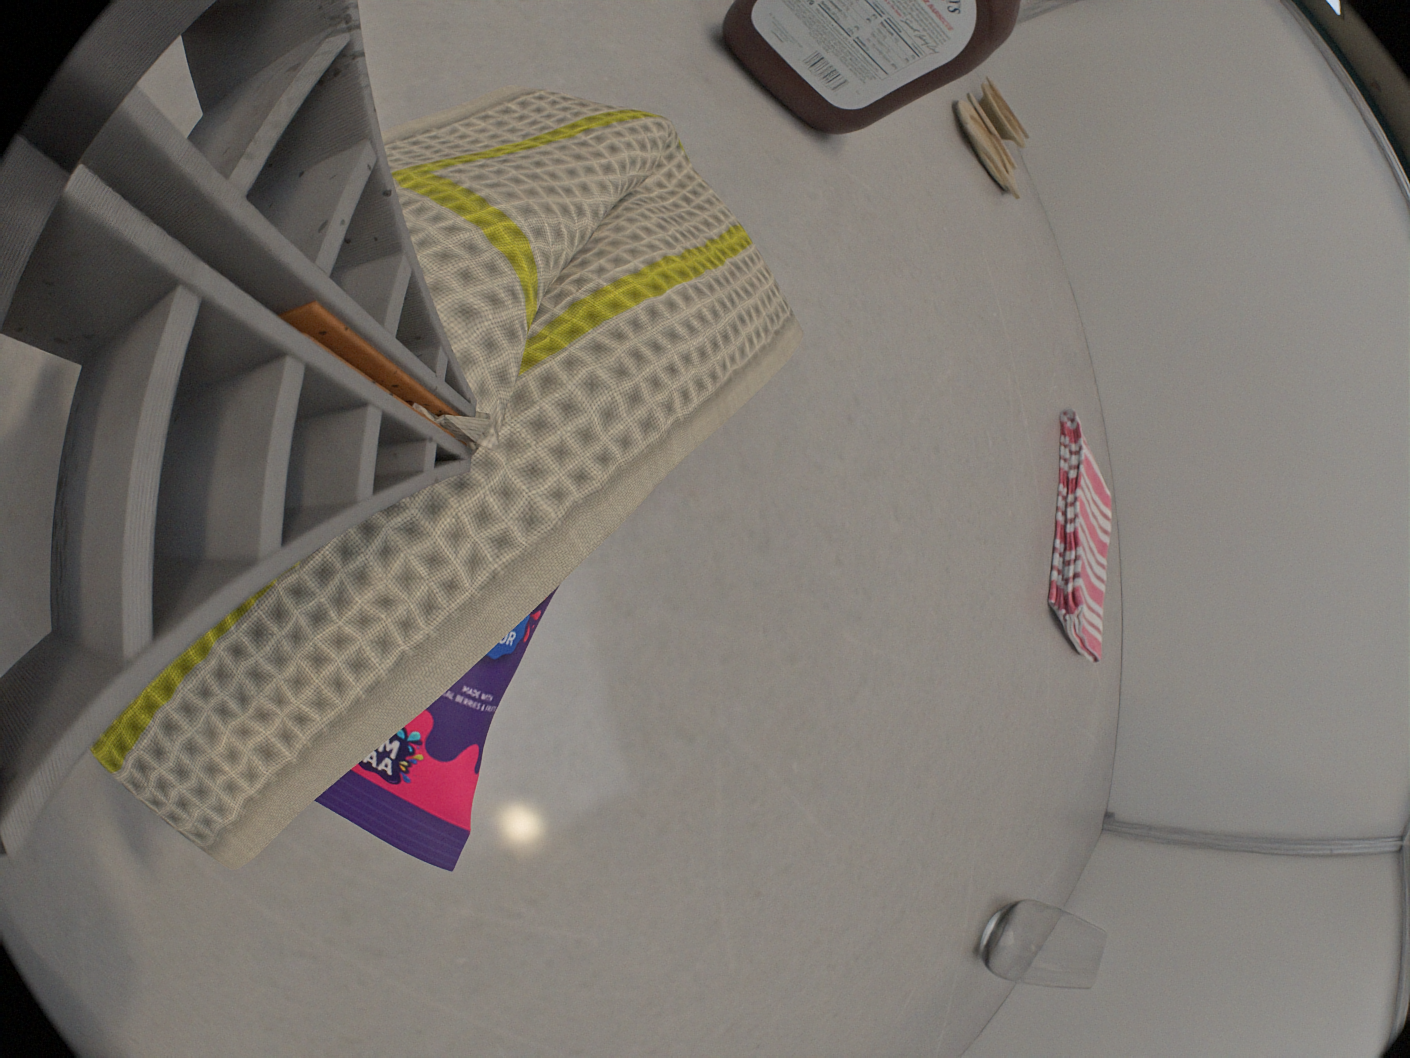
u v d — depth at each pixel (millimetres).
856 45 168
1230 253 391
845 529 230
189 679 67
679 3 182
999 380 359
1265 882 367
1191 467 538
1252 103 232
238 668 77
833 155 249
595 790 153
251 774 77
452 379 72
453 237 85
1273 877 362
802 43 177
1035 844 423
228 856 70
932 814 278
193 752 66
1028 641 373
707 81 192
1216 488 511
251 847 75
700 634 180
